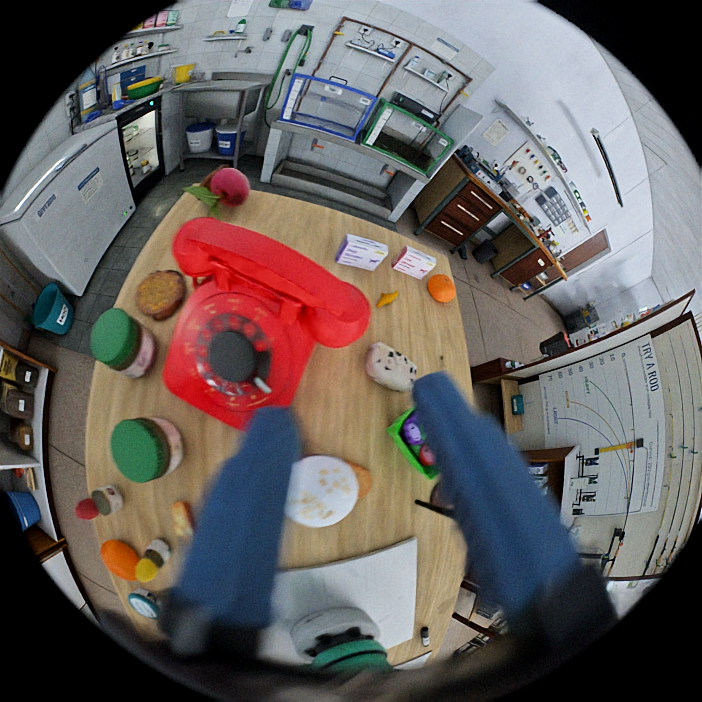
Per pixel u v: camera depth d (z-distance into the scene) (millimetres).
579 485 662
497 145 1330
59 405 383
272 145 1182
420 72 789
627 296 2591
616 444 648
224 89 609
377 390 346
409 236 2038
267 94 934
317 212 429
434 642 151
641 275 1951
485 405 1700
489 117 1059
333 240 417
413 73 811
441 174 1709
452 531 305
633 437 529
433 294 463
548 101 573
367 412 326
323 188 1625
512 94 712
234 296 192
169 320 242
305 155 1703
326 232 417
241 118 905
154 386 207
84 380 547
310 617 140
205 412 212
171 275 250
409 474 317
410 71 789
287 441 55
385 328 394
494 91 765
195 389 204
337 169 1893
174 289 247
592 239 2032
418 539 277
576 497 767
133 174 816
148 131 595
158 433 157
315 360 320
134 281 224
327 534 233
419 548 270
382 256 388
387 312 409
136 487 144
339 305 180
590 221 1677
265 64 655
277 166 1525
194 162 1276
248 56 520
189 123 921
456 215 1781
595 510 577
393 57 645
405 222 2117
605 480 621
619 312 2872
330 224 431
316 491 148
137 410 184
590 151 781
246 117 1158
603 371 896
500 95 780
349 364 341
